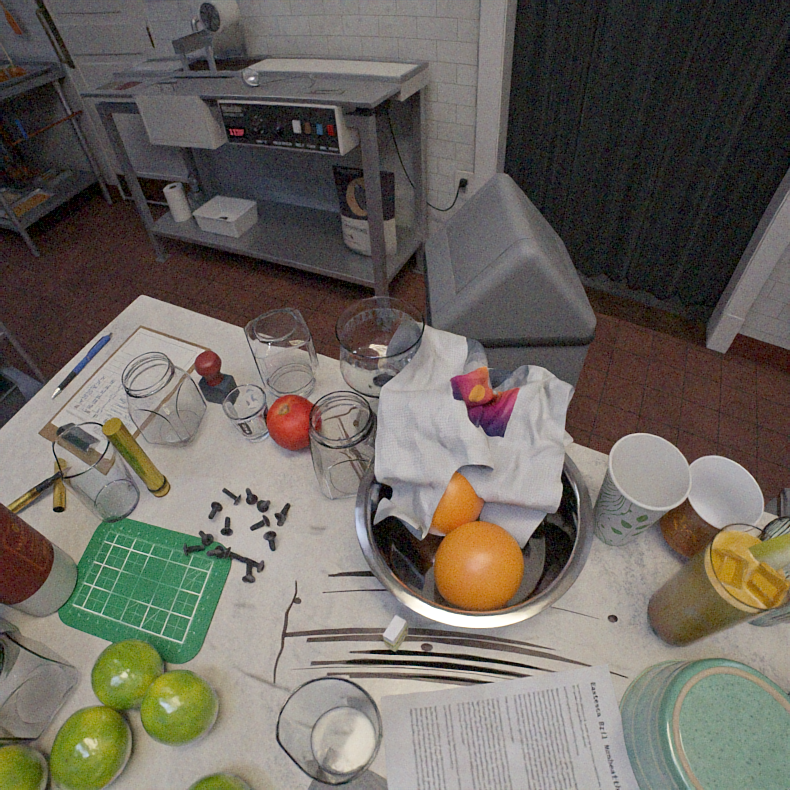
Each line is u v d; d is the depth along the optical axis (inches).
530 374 19.37
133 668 14.81
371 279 75.02
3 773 12.95
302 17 64.82
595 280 84.59
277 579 18.91
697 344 73.34
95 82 92.72
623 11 53.71
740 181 60.29
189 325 28.98
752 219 64.32
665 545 18.52
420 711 15.48
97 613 17.97
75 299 92.07
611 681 15.48
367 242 76.75
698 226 69.36
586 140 67.41
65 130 109.10
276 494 21.37
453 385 17.69
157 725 13.65
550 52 60.57
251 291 88.06
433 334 20.65
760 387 66.97
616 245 78.99
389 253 78.31
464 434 16.82
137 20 76.92
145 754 14.83
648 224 72.29
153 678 15.12
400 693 15.95
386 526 19.57
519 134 72.59
